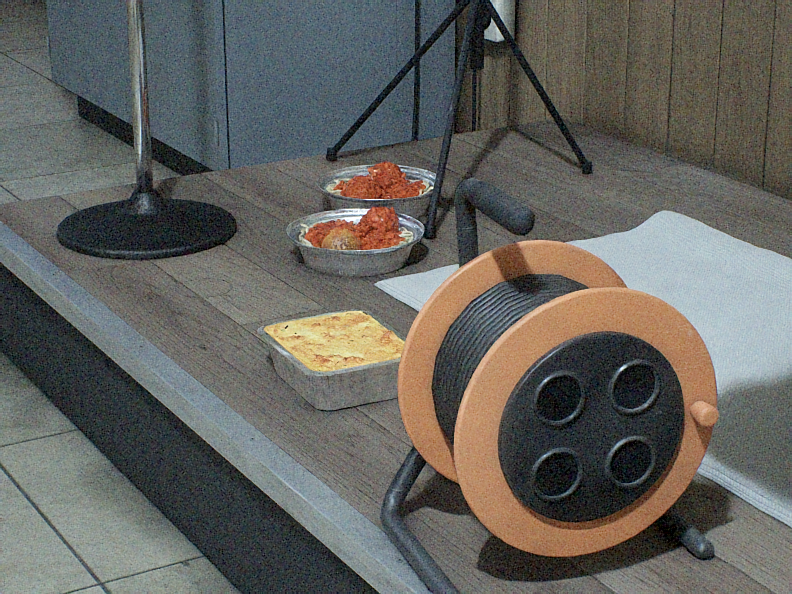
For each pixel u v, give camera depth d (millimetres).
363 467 1679
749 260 2208
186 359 1946
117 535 1971
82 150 3579
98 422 2163
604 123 2923
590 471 1410
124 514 2021
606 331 1379
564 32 2977
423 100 3268
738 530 1552
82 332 2104
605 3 2861
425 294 2128
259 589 1792
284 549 1715
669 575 1475
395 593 1479
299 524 1672
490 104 3225
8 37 4708
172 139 3264
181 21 3126
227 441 1754
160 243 2294
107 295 2149
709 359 1425
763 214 2463
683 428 1439
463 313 1470
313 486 1636
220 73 3036
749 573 1478
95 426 2177
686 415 1435
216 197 2552
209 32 3026
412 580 1465
